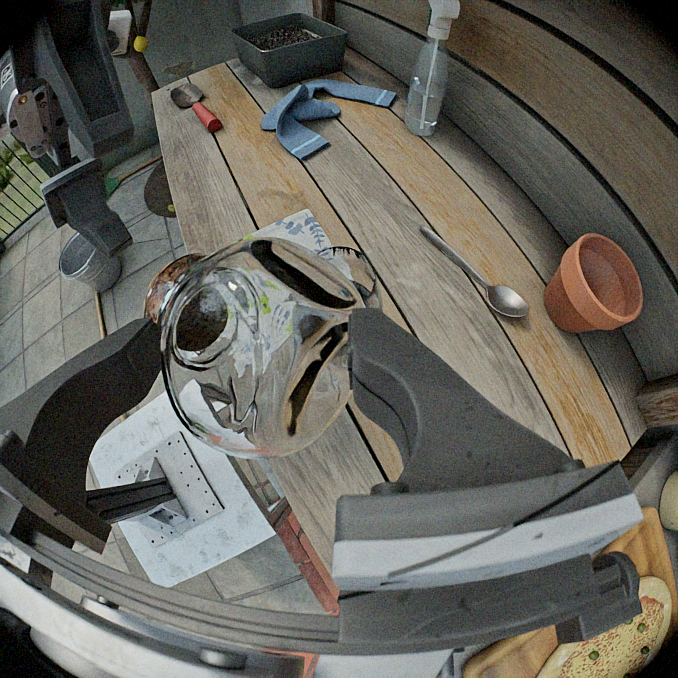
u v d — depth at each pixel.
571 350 0.354
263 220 0.410
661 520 0.259
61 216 0.149
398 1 0.366
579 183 0.322
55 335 1.251
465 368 0.348
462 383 0.063
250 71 0.560
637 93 0.184
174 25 1.012
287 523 1.031
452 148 0.462
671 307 0.260
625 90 0.183
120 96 0.074
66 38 0.052
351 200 0.420
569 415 0.328
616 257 0.300
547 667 0.188
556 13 0.183
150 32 0.974
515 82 0.313
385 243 0.398
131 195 1.522
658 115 0.169
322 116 0.472
